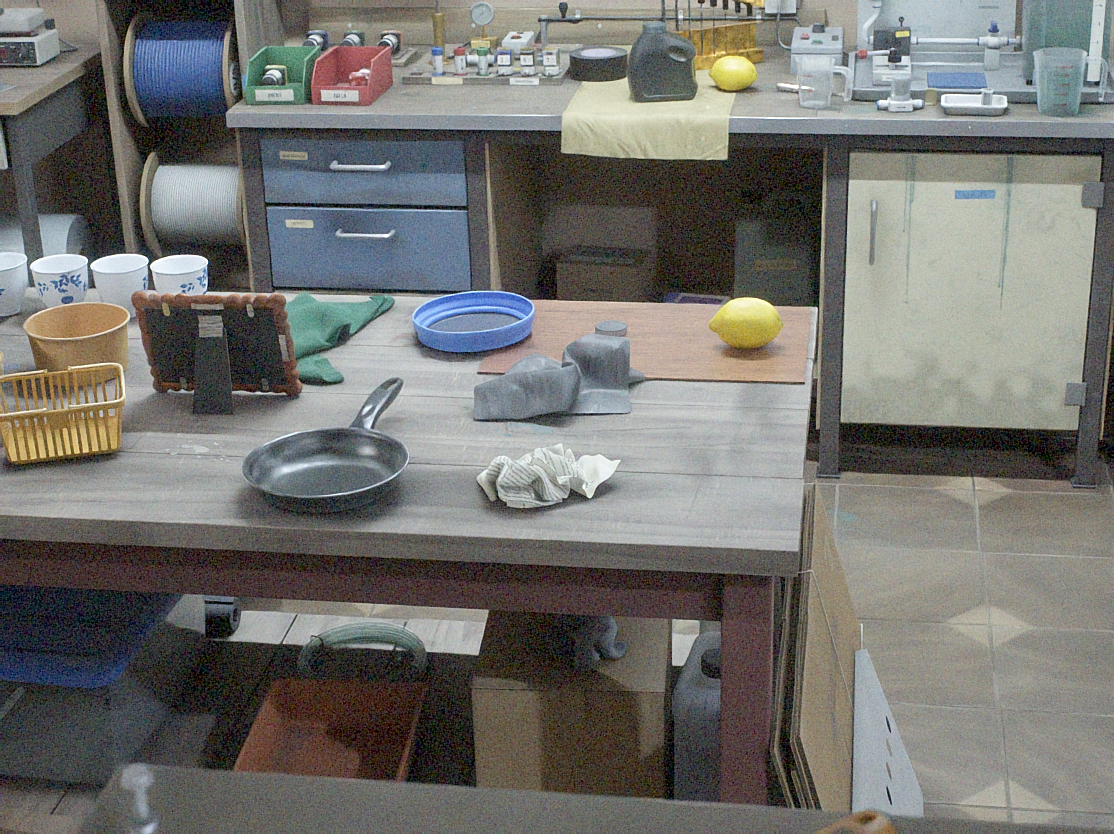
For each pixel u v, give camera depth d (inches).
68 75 170.04
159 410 100.46
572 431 96.32
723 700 88.66
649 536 85.30
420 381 103.16
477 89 158.33
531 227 174.67
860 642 117.35
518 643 103.18
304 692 111.32
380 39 175.84
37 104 165.52
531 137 151.87
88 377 103.73
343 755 108.80
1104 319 150.43
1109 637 133.96
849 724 105.24
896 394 155.78
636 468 92.00
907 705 126.76
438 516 87.80
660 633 103.77
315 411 99.71
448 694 114.81
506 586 88.82
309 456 93.27
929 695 127.67
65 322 107.51
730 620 86.88
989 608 138.36
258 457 91.47
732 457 92.84
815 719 94.00
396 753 108.84
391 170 154.81
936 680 129.40
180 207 175.75
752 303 104.55
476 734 100.21
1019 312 151.34
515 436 95.96
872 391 156.01
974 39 158.32
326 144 154.78
